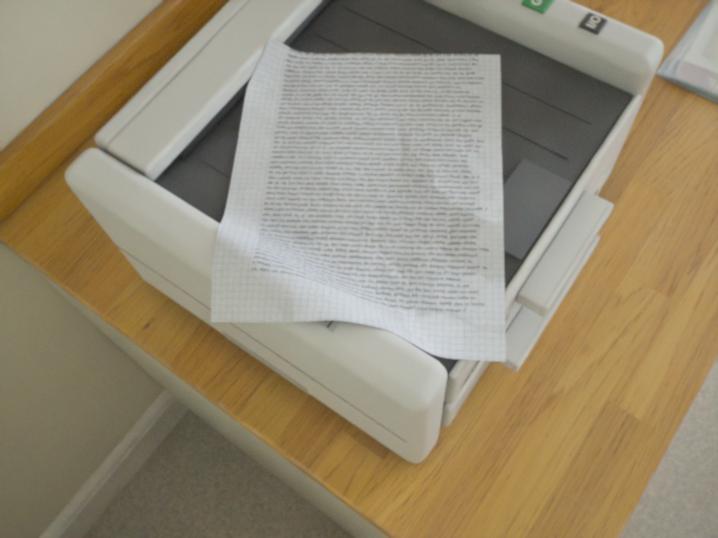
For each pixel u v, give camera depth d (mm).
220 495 1378
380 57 624
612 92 592
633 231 721
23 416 1026
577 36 584
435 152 576
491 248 534
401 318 510
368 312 497
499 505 616
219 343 699
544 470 626
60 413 1102
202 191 577
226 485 1385
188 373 688
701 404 1391
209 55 598
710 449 1353
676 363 659
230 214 561
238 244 515
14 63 708
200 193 576
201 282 545
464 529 609
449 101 598
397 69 617
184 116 571
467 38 628
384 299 521
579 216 565
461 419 650
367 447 645
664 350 666
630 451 628
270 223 558
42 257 755
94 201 552
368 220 553
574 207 570
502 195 553
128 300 726
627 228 723
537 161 568
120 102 830
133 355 1028
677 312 681
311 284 501
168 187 581
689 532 1292
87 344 1066
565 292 630
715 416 1379
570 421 643
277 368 651
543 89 598
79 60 774
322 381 566
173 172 587
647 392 650
